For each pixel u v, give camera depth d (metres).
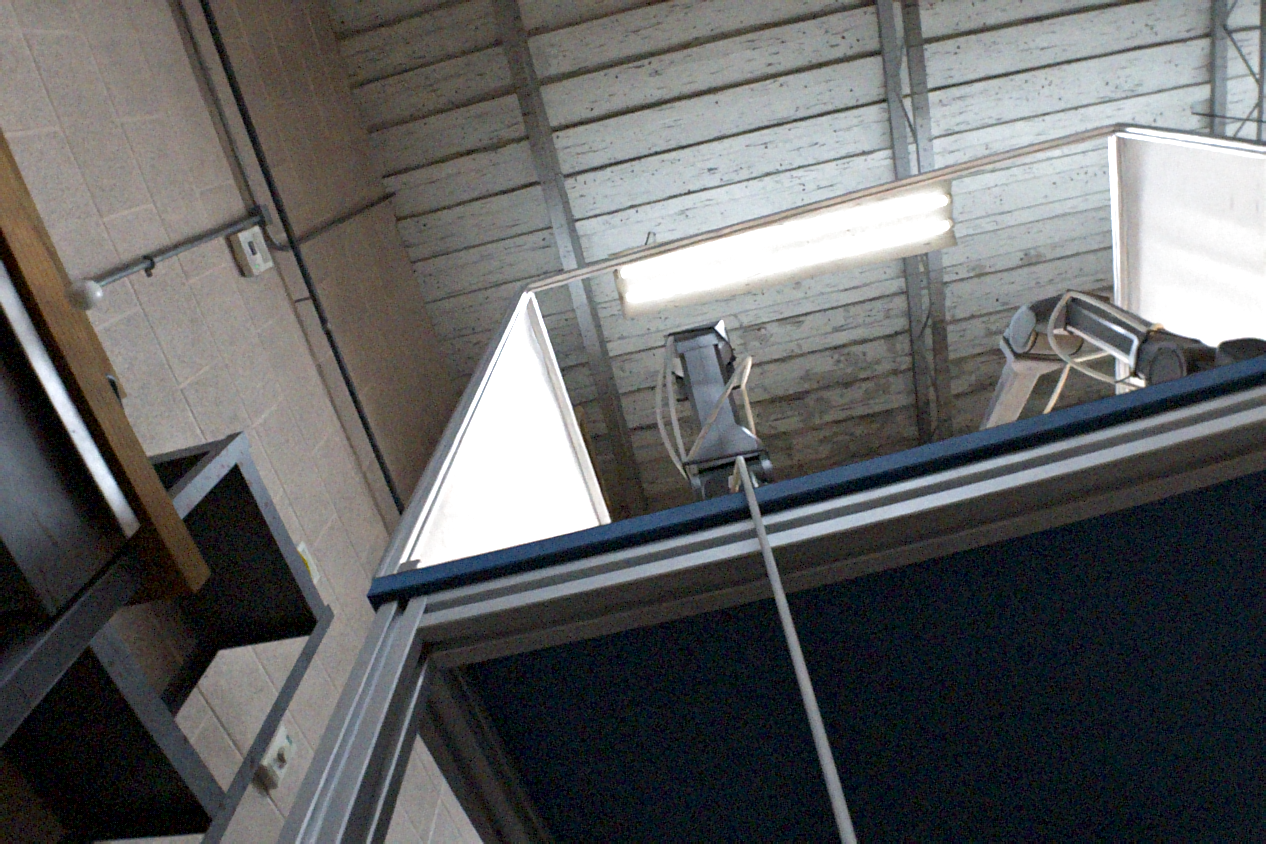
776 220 1.448
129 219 1.592
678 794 0.703
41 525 0.618
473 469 0.974
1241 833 0.751
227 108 2.094
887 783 0.699
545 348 1.563
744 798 0.706
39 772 1.072
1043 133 3.176
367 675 0.528
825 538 0.527
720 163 3.249
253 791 1.594
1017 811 0.720
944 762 0.687
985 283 3.460
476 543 0.907
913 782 0.699
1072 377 3.654
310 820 0.419
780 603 0.421
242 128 2.156
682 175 3.271
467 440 0.969
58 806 1.089
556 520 1.348
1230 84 3.029
